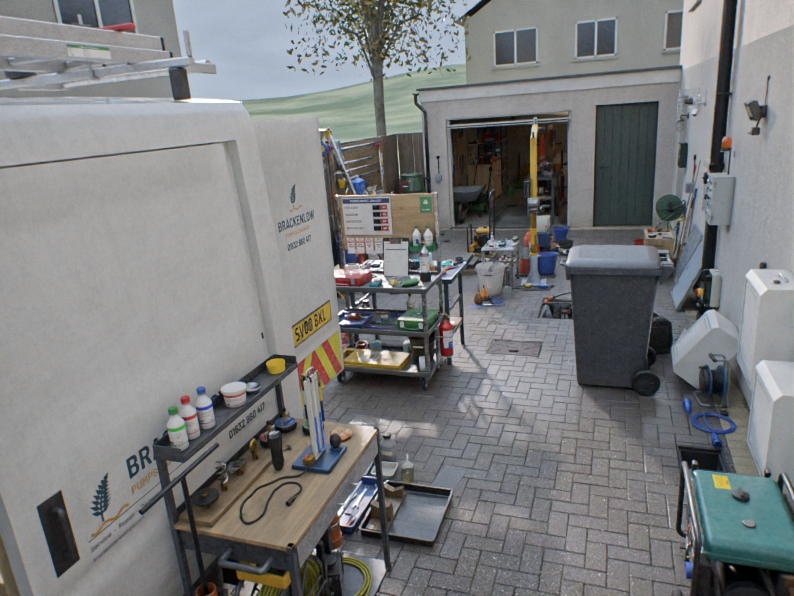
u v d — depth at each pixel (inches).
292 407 116.28
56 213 67.68
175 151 85.84
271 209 120.38
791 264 131.37
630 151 396.65
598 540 120.39
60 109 69.90
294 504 83.36
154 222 81.85
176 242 85.75
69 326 68.80
